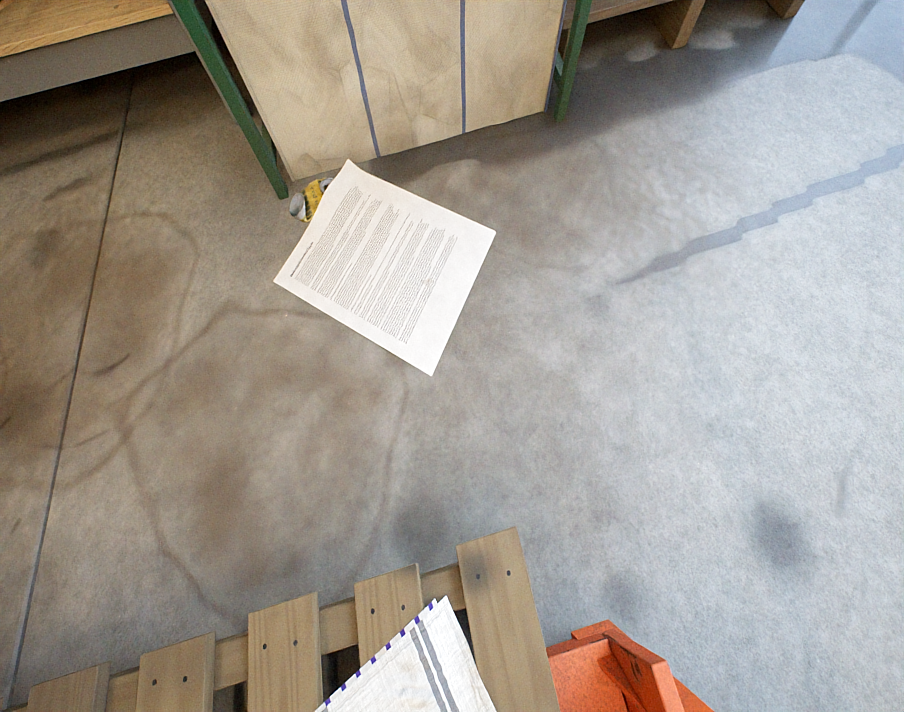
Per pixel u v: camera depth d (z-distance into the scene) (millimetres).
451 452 640
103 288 823
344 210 847
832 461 592
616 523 582
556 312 722
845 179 787
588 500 597
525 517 595
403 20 693
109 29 778
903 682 490
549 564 569
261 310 772
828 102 869
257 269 812
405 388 688
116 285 823
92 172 963
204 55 620
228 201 891
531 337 707
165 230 872
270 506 629
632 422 637
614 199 811
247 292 791
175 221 880
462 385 682
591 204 811
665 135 868
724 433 619
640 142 866
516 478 617
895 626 512
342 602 491
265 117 762
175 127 1004
